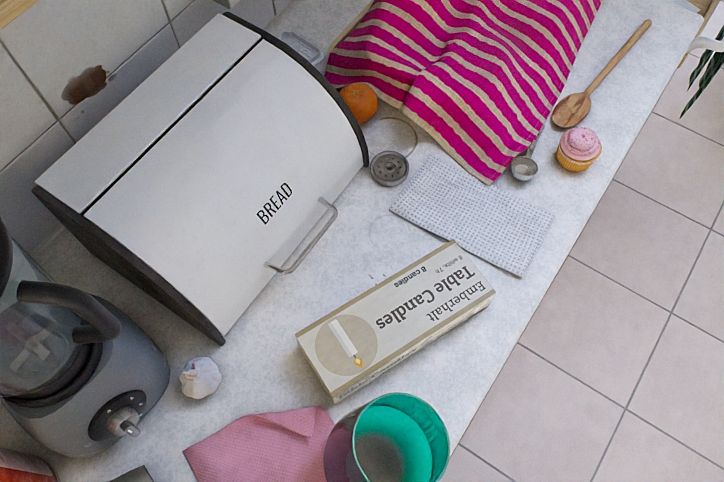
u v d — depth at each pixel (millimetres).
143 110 721
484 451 1568
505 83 885
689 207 1900
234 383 748
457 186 875
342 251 830
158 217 674
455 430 723
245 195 723
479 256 823
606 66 967
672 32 1016
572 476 1541
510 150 892
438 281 757
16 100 678
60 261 822
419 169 891
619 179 1946
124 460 707
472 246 828
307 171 778
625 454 1565
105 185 674
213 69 750
